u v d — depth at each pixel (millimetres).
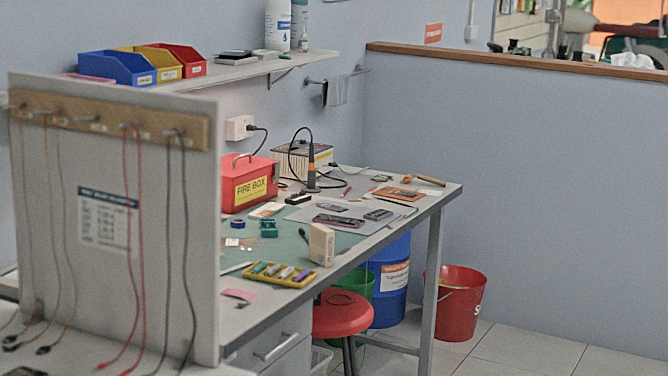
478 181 3825
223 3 2868
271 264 2263
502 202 3799
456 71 3760
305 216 2681
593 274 3693
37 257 1874
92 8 2332
